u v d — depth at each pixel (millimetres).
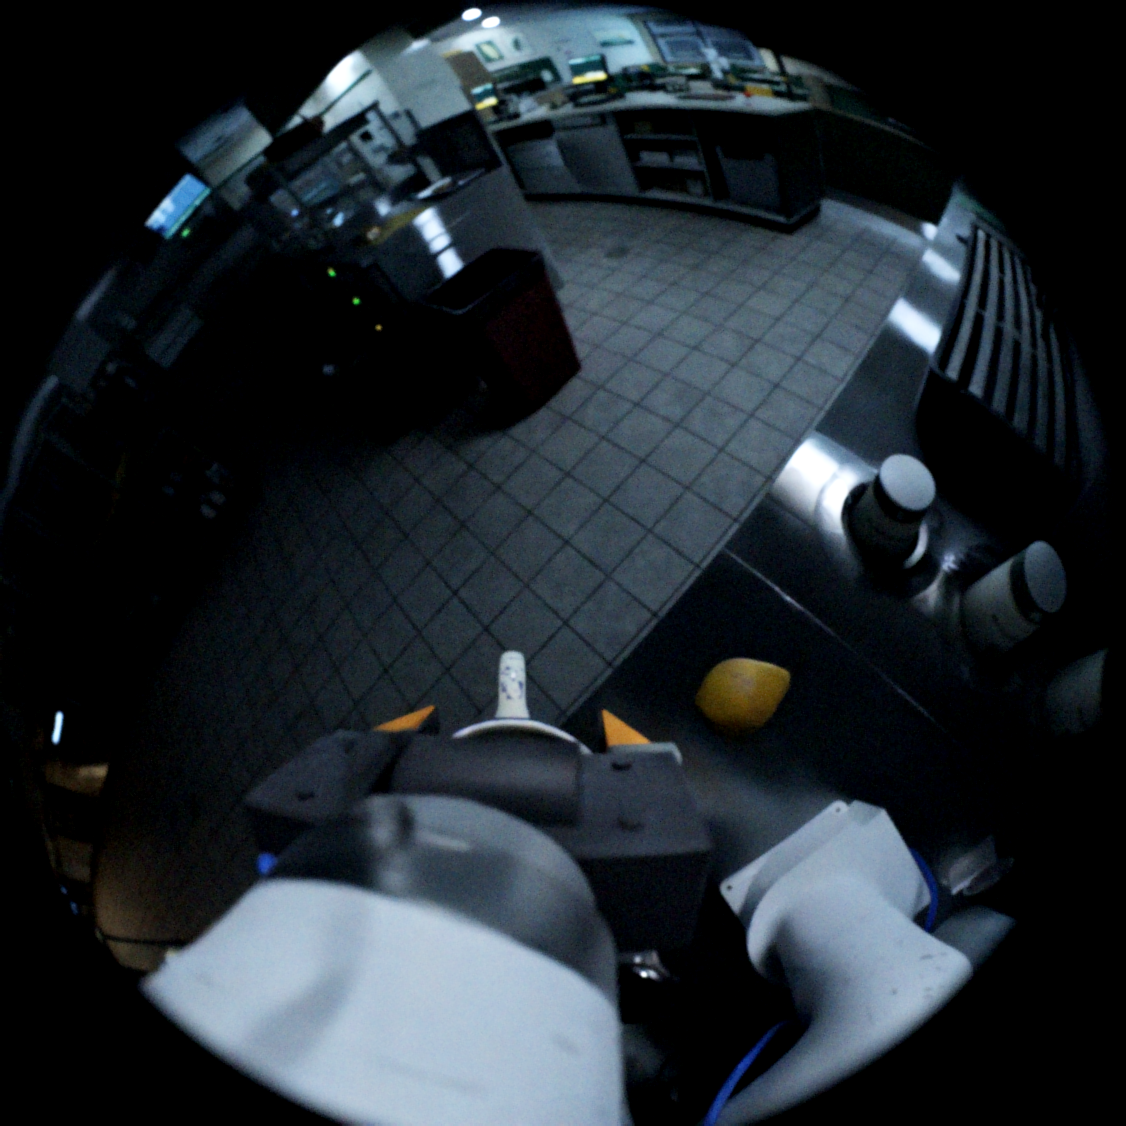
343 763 120
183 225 1280
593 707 407
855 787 290
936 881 214
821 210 1832
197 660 2248
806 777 312
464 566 1681
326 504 2192
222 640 2183
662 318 1833
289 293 2363
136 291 1470
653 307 1885
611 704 402
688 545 1392
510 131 2350
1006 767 220
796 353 1505
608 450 1643
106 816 2399
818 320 1525
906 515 290
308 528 2180
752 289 1724
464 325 1376
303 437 2620
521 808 95
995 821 205
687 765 356
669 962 284
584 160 2199
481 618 1569
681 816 95
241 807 1681
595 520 1550
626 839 88
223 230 1675
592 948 56
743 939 271
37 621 1841
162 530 2251
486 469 1831
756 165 1490
